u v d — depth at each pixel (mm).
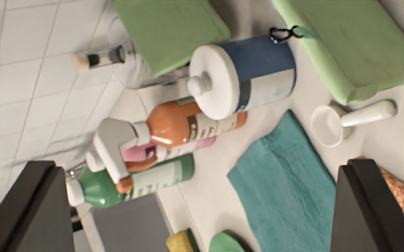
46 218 113
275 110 766
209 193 984
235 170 880
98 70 1039
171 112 761
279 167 772
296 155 741
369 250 101
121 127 745
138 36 744
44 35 844
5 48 832
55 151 1367
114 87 1146
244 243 927
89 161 837
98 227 1590
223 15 810
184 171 990
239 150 867
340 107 651
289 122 734
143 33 745
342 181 122
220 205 962
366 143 641
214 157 937
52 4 777
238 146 867
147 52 731
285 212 801
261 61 681
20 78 940
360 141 648
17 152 1263
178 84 975
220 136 903
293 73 706
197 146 901
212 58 670
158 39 739
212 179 962
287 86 709
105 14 861
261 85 682
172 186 1103
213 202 980
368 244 101
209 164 957
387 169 625
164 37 739
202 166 979
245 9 764
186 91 958
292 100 731
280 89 705
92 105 1188
